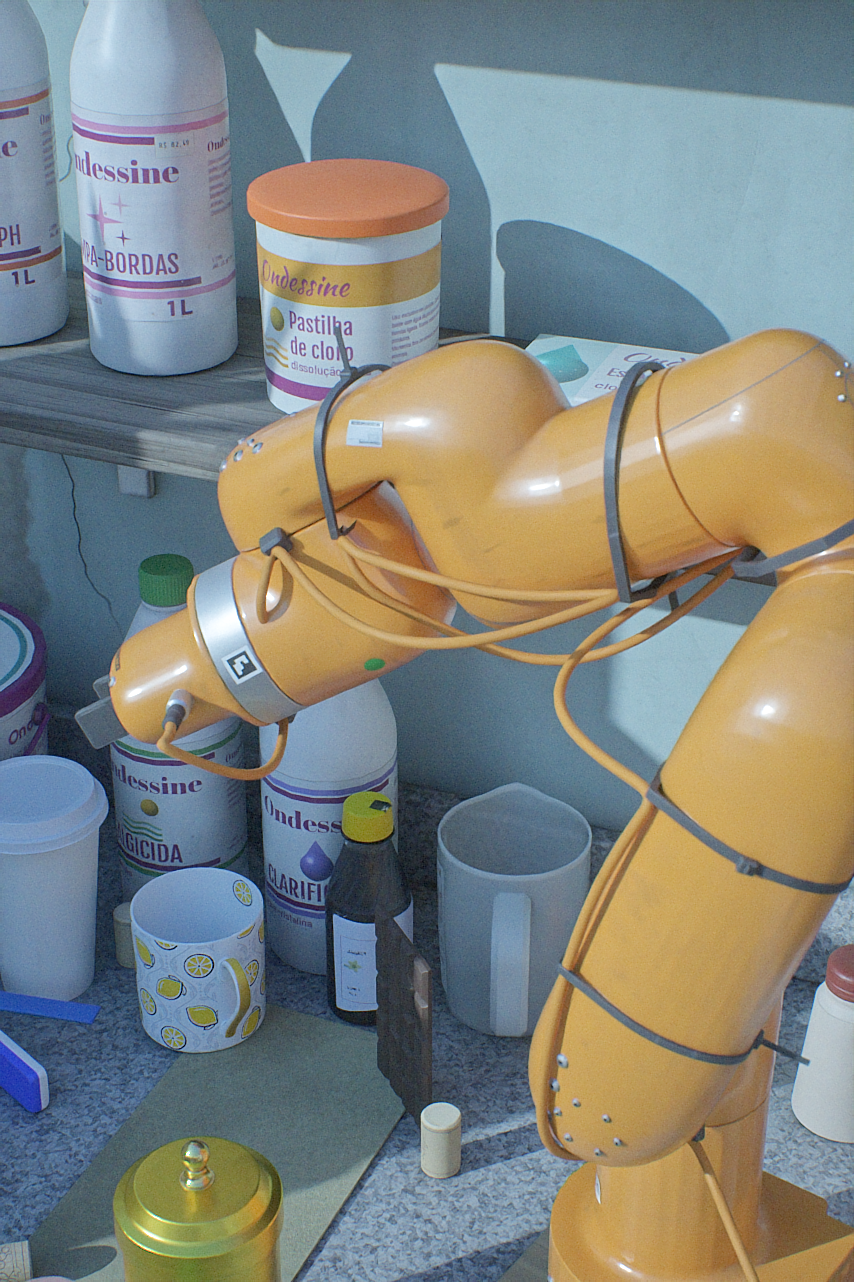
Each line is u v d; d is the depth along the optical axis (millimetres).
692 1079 835
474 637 861
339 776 1293
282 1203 1001
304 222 1089
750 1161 997
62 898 1299
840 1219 1177
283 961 1378
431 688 1405
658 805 783
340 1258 1150
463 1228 1170
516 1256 1152
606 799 1388
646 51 1157
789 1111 1256
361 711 1291
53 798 1292
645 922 806
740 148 1160
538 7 1170
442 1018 1331
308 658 943
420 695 1411
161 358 1194
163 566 1318
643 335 1232
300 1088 1268
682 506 831
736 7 1127
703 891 785
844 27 1109
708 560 890
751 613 1284
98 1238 1159
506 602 892
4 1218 1176
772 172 1159
